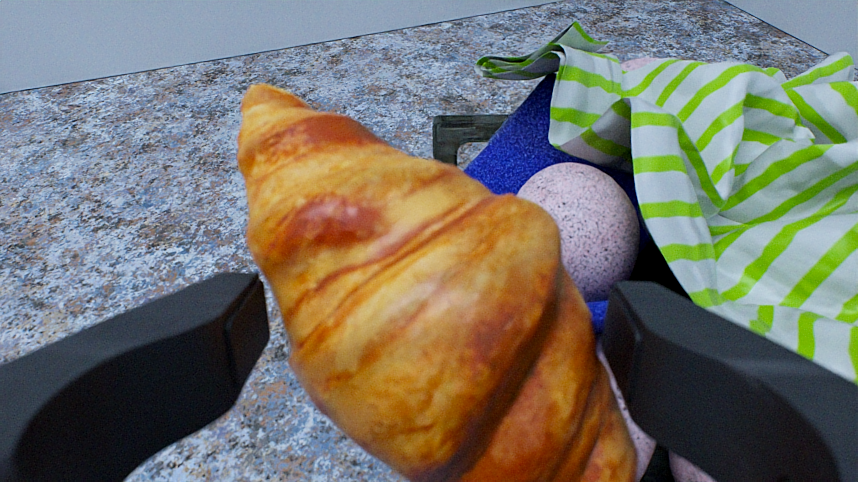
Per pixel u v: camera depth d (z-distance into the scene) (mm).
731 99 236
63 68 507
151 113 478
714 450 90
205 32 527
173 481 251
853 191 239
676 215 202
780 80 335
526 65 251
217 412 103
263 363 294
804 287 227
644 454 206
